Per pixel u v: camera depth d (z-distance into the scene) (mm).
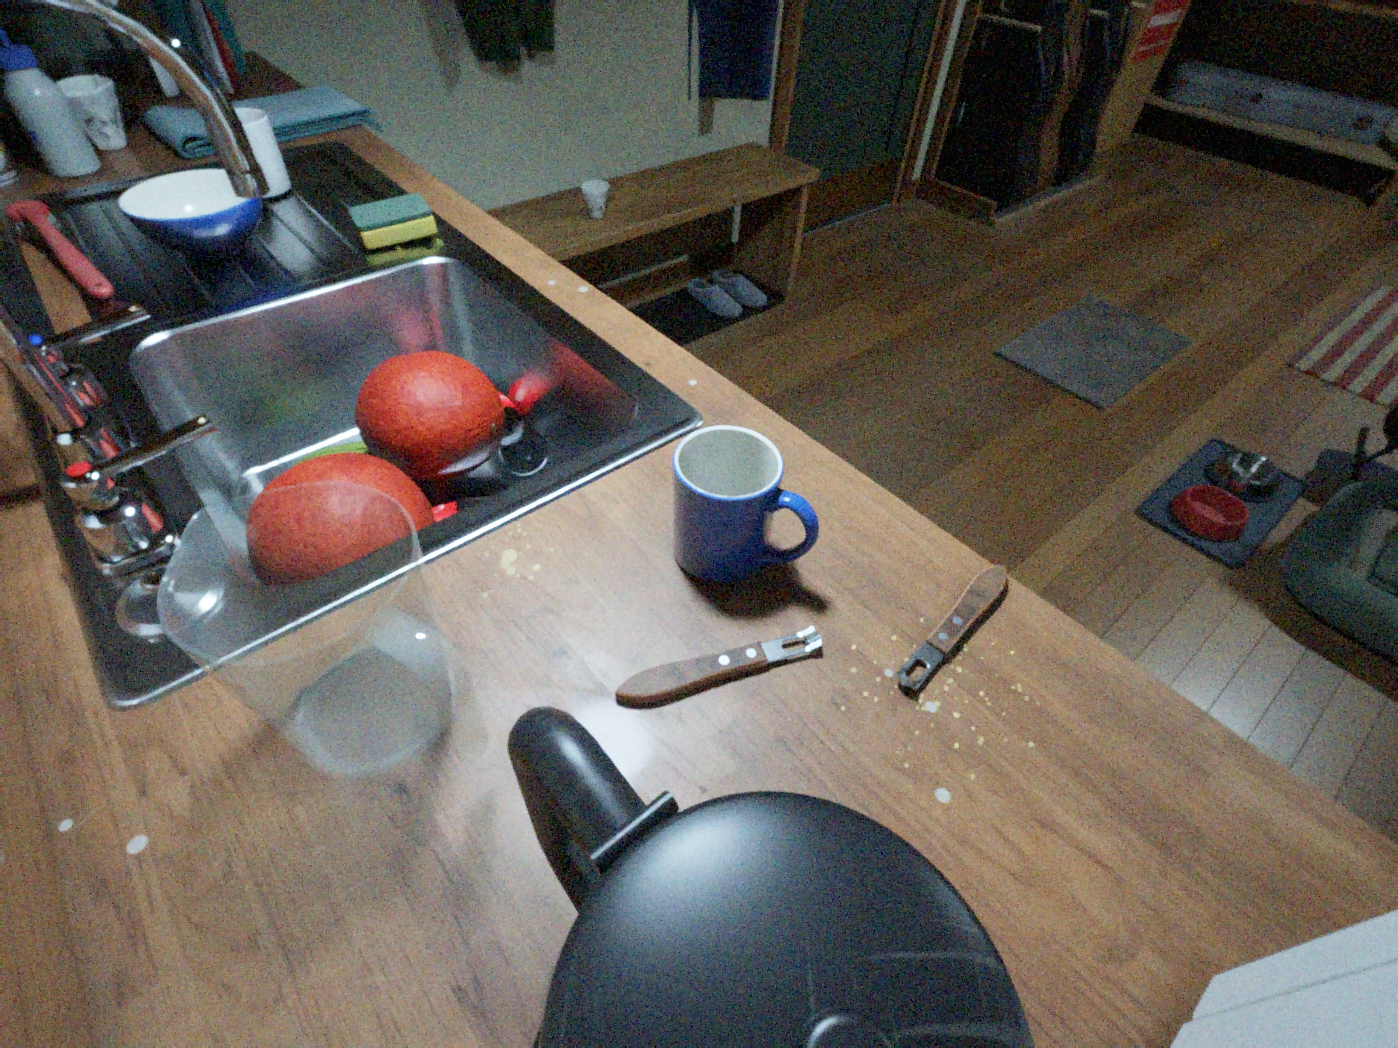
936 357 2446
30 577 513
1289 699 1539
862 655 495
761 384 2289
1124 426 2210
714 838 190
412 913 371
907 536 578
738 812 197
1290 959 301
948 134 3346
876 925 175
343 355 873
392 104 1746
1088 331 2594
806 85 2605
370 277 844
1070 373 2392
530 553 549
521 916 372
